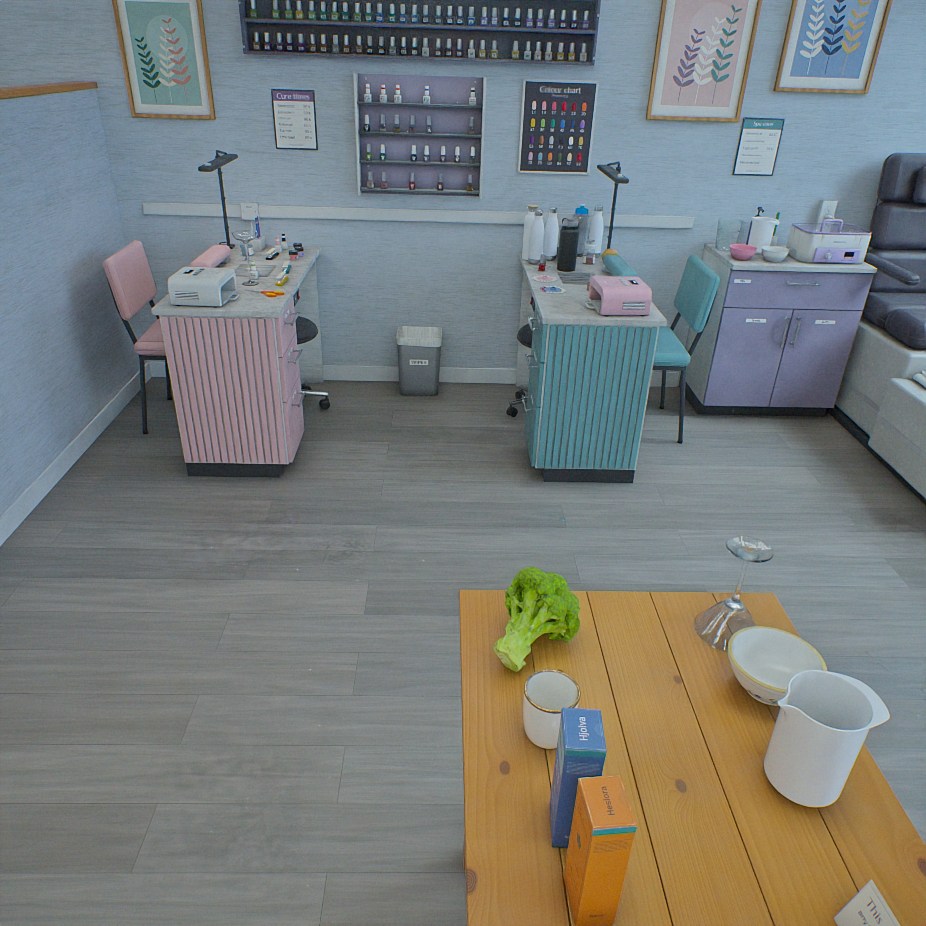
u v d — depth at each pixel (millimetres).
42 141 3048
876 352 3652
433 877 1721
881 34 3444
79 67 3466
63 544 2804
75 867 1716
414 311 4072
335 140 3641
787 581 2736
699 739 1136
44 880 1688
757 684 1151
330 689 2213
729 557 2857
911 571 2812
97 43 3420
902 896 931
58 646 2335
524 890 924
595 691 1216
